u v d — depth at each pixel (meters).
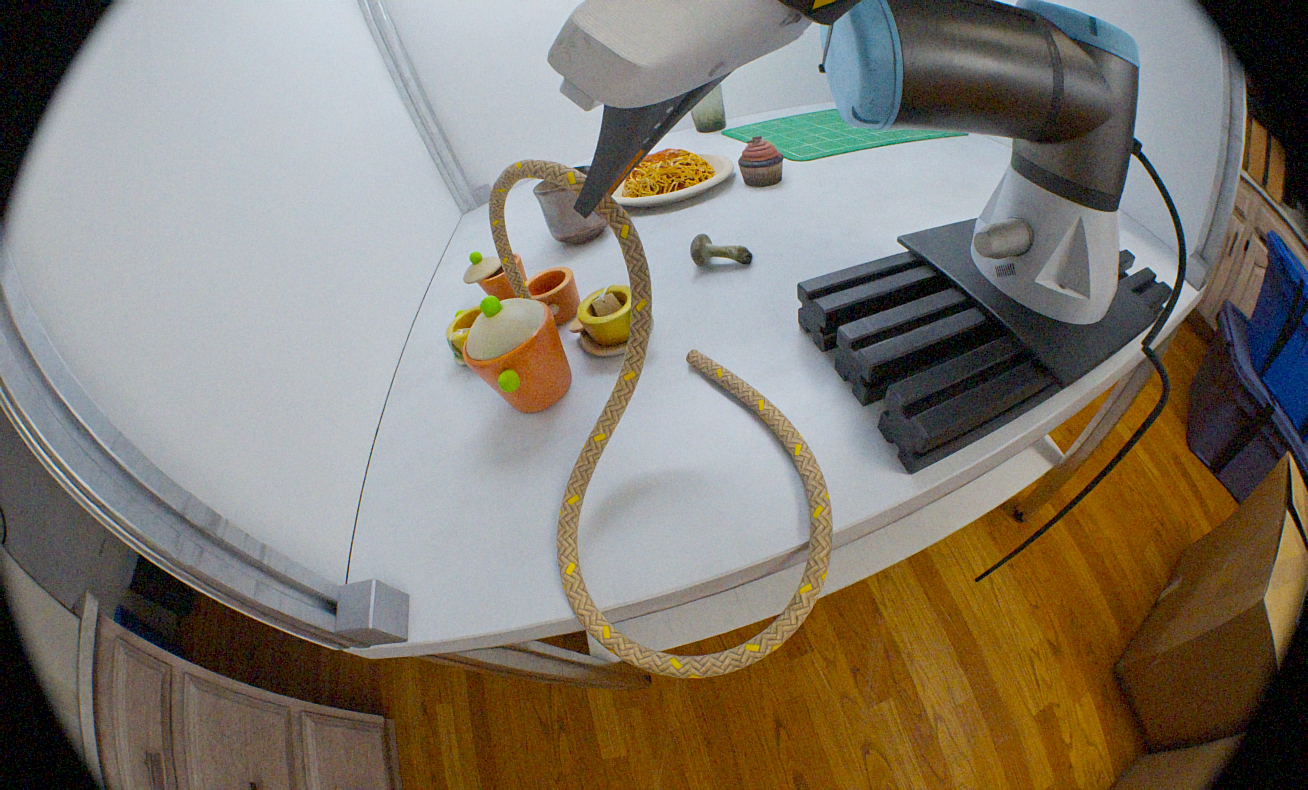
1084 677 0.434
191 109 0.124
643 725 0.715
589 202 0.193
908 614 0.719
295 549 0.217
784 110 0.791
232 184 0.198
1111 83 0.072
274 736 0.373
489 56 0.600
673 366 0.314
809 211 0.425
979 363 0.195
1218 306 0.521
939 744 0.509
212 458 0.166
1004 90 0.111
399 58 0.515
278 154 0.258
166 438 0.130
